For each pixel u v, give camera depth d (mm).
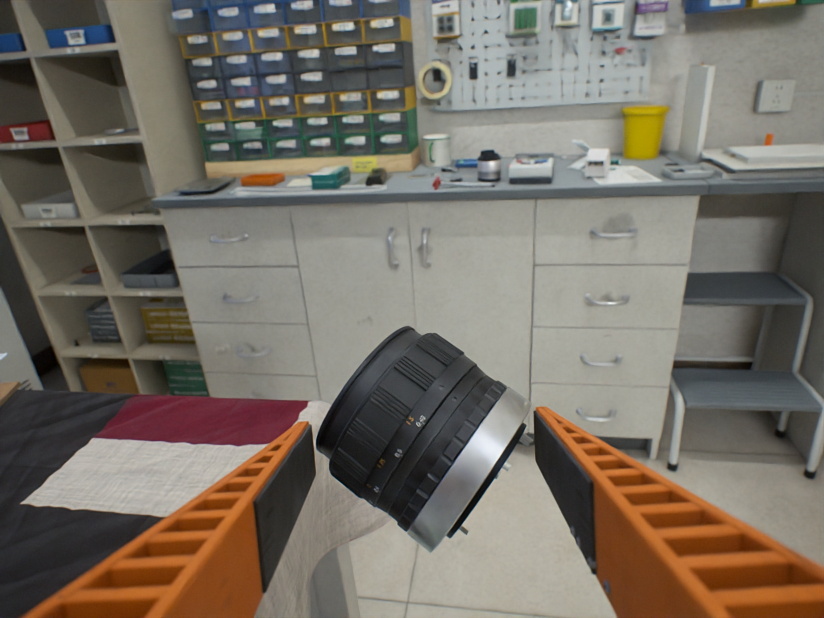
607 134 1666
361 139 1611
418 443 165
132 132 1705
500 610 1209
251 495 126
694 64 1549
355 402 173
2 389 425
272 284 1553
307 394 1703
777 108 1532
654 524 105
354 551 1383
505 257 1407
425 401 168
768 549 90
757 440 1668
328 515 400
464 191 1330
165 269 1938
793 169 1229
